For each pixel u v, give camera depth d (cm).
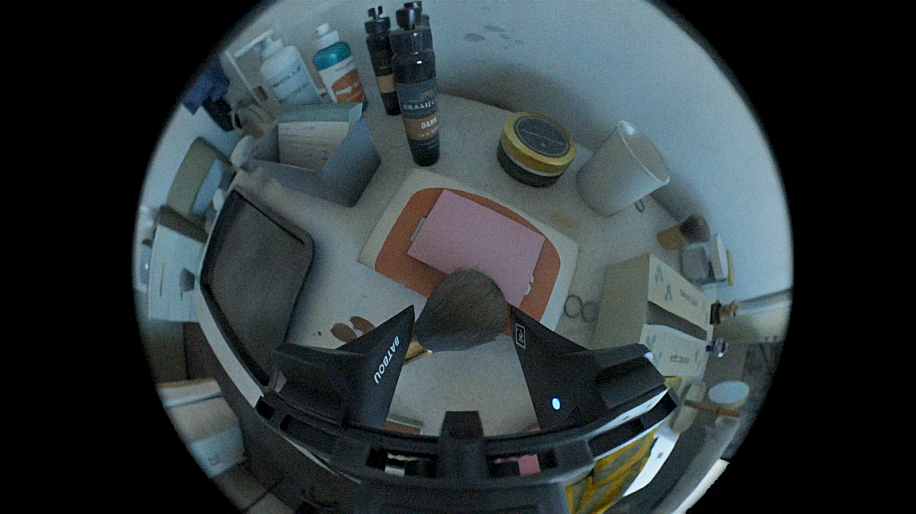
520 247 14.4
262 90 23.1
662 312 14.6
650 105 12.3
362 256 15.2
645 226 22.3
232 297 16.3
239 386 13.5
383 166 21.4
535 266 14.9
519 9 9.0
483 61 18.7
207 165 33.7
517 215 15.9
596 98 16.9
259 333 16.0
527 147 17.2
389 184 20.9
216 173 47.5
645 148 14.7
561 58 13.9
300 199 20.1
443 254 13.9
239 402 62.3
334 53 11.5
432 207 15.4
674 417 15.1
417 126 15.2
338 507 47.0
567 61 13.9
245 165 18.1
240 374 14.1
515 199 21.3
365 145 16.7
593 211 21.8
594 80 14.5
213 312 13.3
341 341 17.3
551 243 15.5
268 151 15.1
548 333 8.4
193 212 37.2
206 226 44.8
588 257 20.5
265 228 18.7
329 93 17.4
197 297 14.8
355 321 17.7
